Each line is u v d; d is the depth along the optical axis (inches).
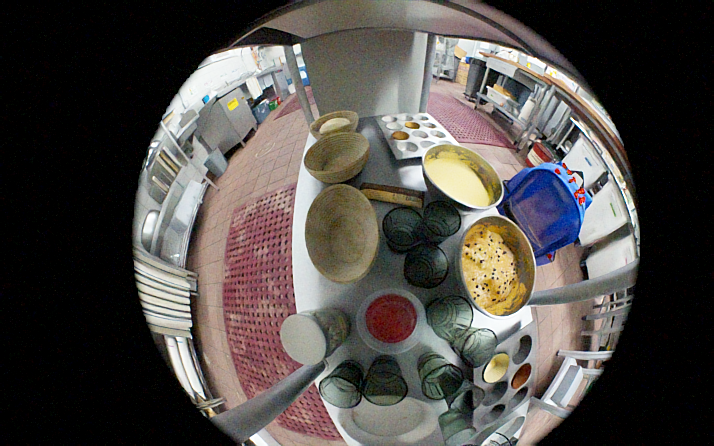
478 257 11.42
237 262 22.50
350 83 17.53
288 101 66.64
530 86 18.81
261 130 48.22
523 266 10.65
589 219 15.18
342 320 9.77
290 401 3.87
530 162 33.40
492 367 8.98
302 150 35.40
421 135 20.46
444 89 64.97
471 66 36.52
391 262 13.52
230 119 26.12
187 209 17.92
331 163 18.16
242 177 33.67
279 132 43.04
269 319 18.87
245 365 13.98
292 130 42.08
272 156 35.98
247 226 25.74
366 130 21.74
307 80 79.43
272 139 41.18
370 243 13.52
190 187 18.36
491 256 11.35
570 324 14.78
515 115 33.39
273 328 18.32
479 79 41.05
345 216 15.00
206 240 25.17
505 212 19.67
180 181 16.09
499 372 7.85
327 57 11.15
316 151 16.56
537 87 25.28
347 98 20.46
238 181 33.13
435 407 7.80
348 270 12.63
